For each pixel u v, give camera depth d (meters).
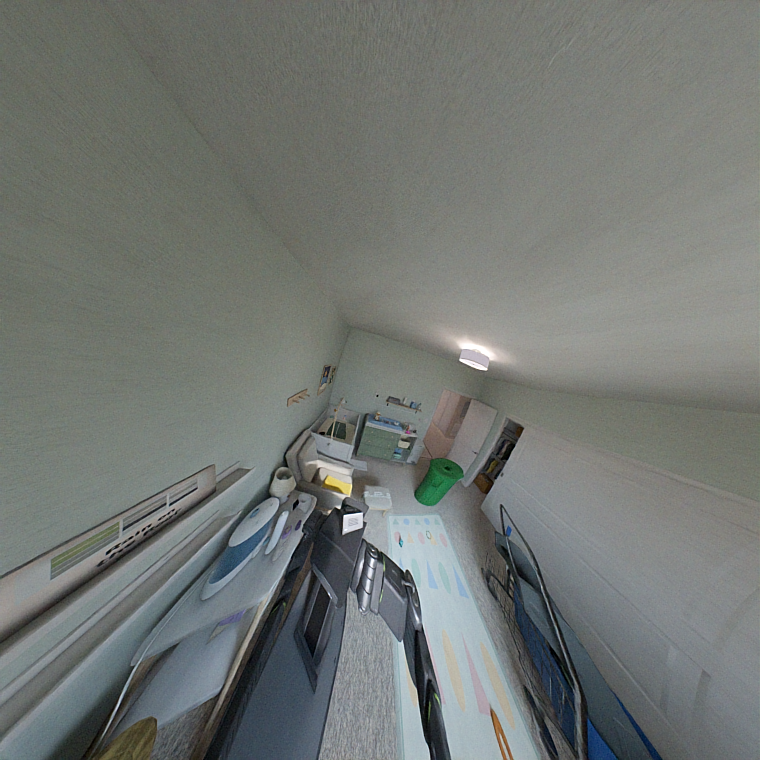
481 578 1.505
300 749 0.834
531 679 1.315
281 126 0.334
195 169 0.422
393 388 3.550
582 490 1.496
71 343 0.351
